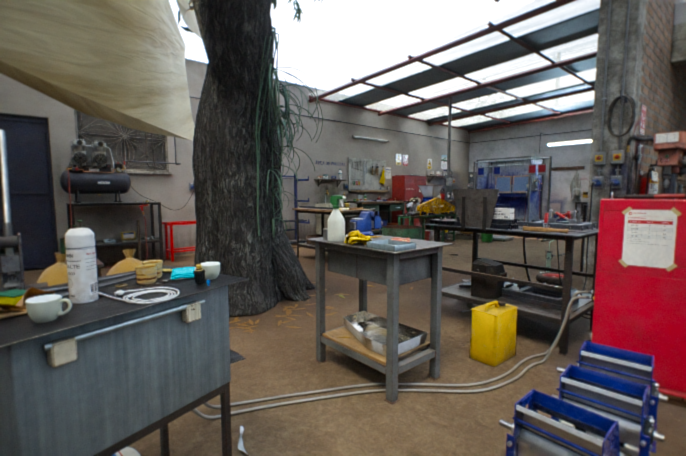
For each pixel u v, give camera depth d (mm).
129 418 990
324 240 2260
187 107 4791
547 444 1251
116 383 957
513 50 5940
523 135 11131
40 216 5300
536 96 8669
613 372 1684
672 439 1644
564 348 2491
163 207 6311
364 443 1618
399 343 2196
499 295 3006
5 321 856
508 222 2696
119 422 968
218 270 1274
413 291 4115
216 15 2636
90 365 903
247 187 3272
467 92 8186
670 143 3150
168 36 4772
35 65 3018
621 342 2051
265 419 1790
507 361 2405
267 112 3316
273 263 3699
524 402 1314
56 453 851
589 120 9829
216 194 3453
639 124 3929
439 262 2112
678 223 1872
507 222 2702
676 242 1882
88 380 901
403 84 7520
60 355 823
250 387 2085
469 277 4795
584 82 7459
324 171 8518
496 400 1953
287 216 7949
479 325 2380
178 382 1110
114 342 948
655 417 1548
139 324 1001
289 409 1873
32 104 5114
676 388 1926
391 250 1836
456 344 2675
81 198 5552
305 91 8026
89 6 3221
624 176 3785
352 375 2221
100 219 5728
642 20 3705
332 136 8599
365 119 9247
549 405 1334
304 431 1700
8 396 799
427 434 1678
